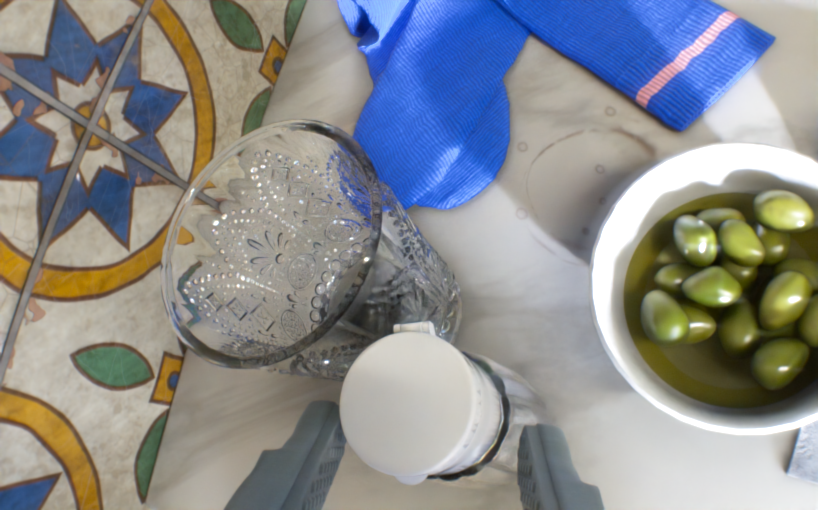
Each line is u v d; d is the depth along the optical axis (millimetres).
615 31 273
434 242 279
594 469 217
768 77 239
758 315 185
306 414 161
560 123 273
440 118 291
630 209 208
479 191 274
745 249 190
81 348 260
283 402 281
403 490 243
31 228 233
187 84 303
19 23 216
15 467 230
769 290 182
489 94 286
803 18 241
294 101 349
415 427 148
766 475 191
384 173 296
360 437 153
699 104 243
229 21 324
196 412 300
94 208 261
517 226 265
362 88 331
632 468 211
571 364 234
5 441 226
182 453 295
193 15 300
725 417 175
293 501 119
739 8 256
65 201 247
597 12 282
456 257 271
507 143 277
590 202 255
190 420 300
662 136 251
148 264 293
